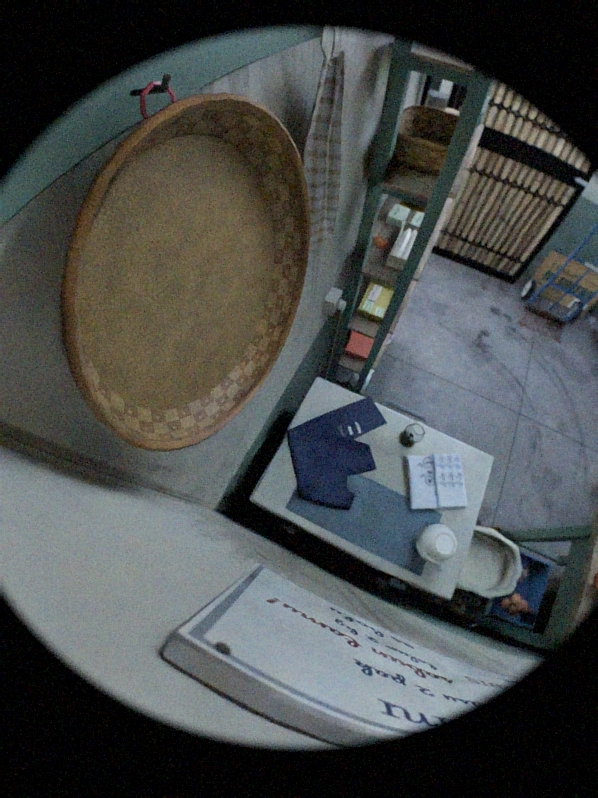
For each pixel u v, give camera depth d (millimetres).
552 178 1775
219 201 344
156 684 86
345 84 509
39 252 211
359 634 256
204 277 374
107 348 289
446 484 1050
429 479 1064
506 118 1631
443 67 514
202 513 715
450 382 2183
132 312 300
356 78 533
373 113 705
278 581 323
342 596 562
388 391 2144
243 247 420
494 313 2457
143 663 94
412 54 498
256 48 269
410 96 928
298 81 388
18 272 202
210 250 365
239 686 99
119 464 424
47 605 92
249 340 536
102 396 293
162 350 358
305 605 272
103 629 100
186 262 339
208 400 481
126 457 433
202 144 289
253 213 409
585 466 1935
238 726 83
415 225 1113
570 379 2218
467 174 2039
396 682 165
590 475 1908
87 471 366
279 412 1237
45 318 240
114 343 294
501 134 1711
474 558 1330
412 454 1106
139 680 83
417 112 842
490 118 1666
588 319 2477
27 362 240
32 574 104
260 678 104
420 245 901
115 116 194
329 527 1000
